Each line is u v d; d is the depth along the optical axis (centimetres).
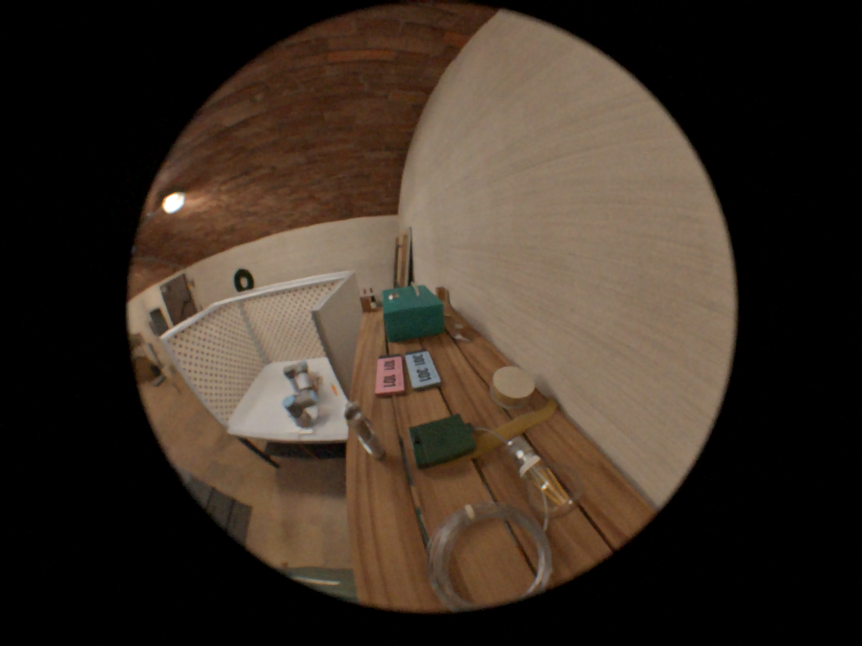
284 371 83.2
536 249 24.3
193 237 76.5
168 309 92.0
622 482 6.7
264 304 109.8
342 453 98.8
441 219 62.3
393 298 46.0
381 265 214.3
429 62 23.4
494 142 25.2
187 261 95.4
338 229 181.2
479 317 46.9
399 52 17.9
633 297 11.1
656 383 7.9
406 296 47.8
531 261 26.0
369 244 200.0
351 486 12.2
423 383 27.7
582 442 14.0
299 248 172.6
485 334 44.8
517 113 17.0
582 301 17.9
